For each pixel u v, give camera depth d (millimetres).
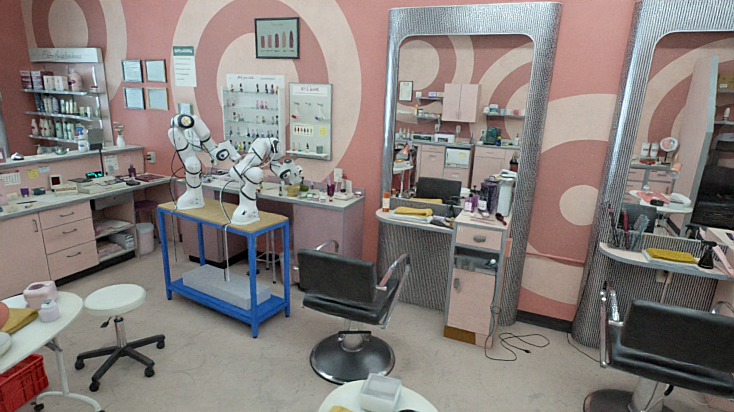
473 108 3020
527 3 2719
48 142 5369
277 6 3607
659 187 2672
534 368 2814
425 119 3181
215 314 3324
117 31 4431
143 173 4701
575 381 2701
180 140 3126
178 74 4228
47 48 4835
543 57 2763
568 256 3123
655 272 2785
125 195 4040
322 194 3618
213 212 3168
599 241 2900
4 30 4849
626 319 1983
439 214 3302
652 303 1903
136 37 4342
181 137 3129
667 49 2491
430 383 2633
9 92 4978
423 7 2985
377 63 3367
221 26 3887
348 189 3573
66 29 4740
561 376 2744
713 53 2410
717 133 2489
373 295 2345
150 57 4329
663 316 1876
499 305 3246
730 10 2330
